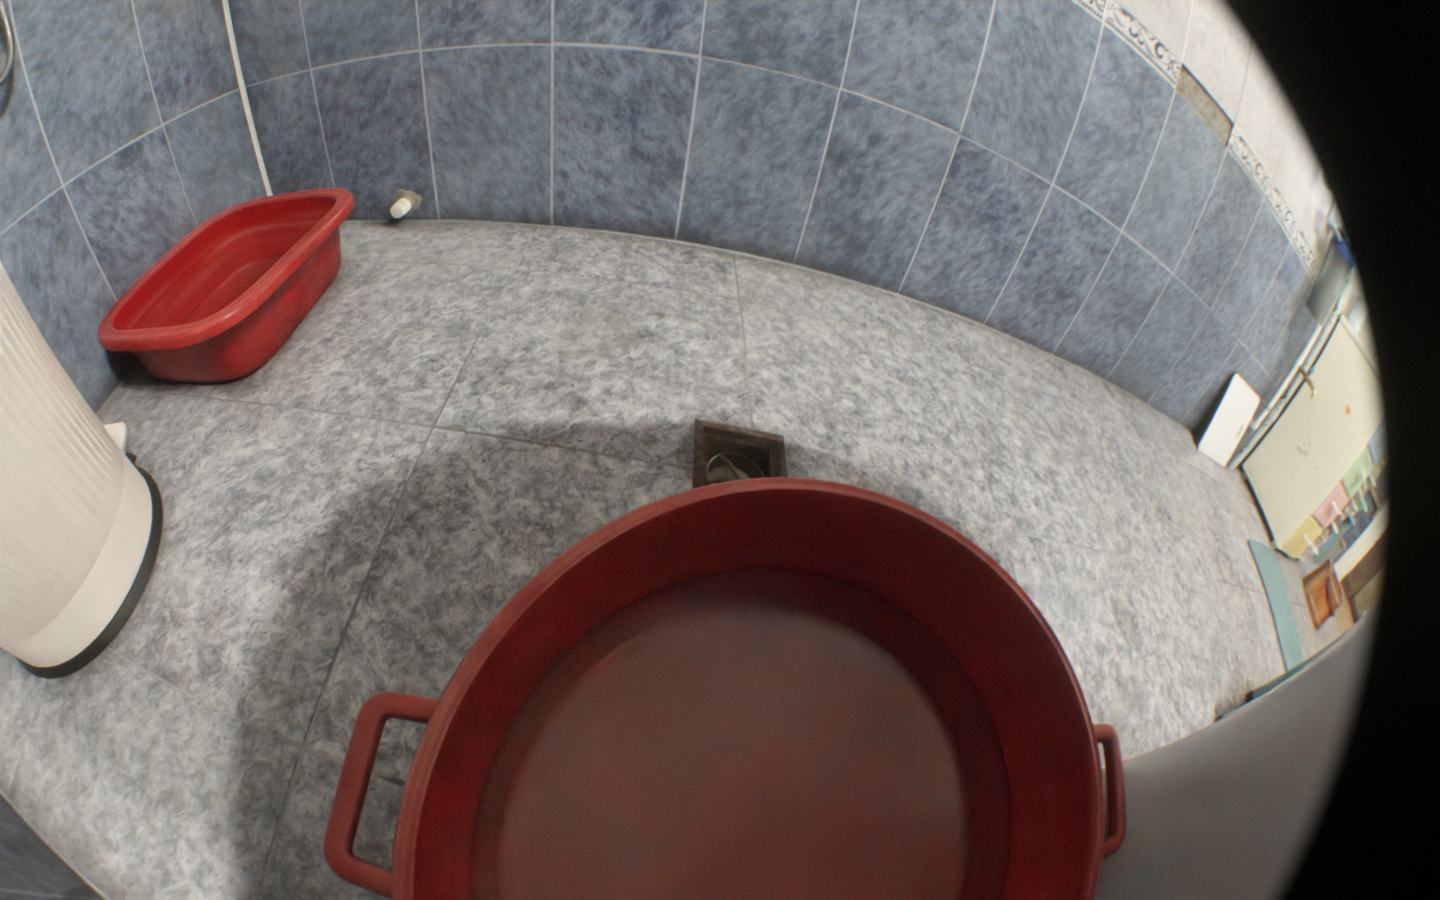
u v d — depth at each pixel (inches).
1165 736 12.38
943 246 30.00
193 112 25.44
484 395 26.26
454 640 18.65
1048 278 27.51
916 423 25.96
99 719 15.09
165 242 28.27
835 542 15.07
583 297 31.86
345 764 9.38
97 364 25.19
